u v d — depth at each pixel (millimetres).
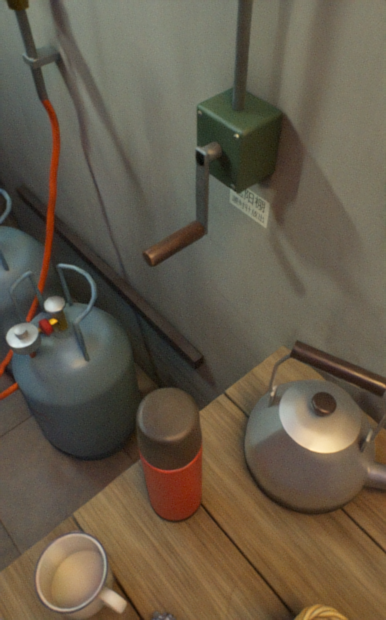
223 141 659
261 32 617
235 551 711
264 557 706
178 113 833
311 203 704
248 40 588
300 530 727
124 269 1423
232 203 845
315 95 604
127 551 712
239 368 1180
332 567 699
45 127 1311
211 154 662
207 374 1360
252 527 730
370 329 750
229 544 716
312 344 889
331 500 691
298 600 675
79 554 708
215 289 1061
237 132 629
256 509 745
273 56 622
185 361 1440
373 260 672
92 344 1276
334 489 682
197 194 717
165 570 697
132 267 1367
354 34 527
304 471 676
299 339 913
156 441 532
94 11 865
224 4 639
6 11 1126
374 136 571
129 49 845
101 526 733
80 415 1325
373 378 575
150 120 909
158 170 981
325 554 708
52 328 1226
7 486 1595
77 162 1272
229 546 715
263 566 700
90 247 1551
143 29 789
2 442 1683
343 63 554
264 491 744
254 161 672
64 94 1123
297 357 603
